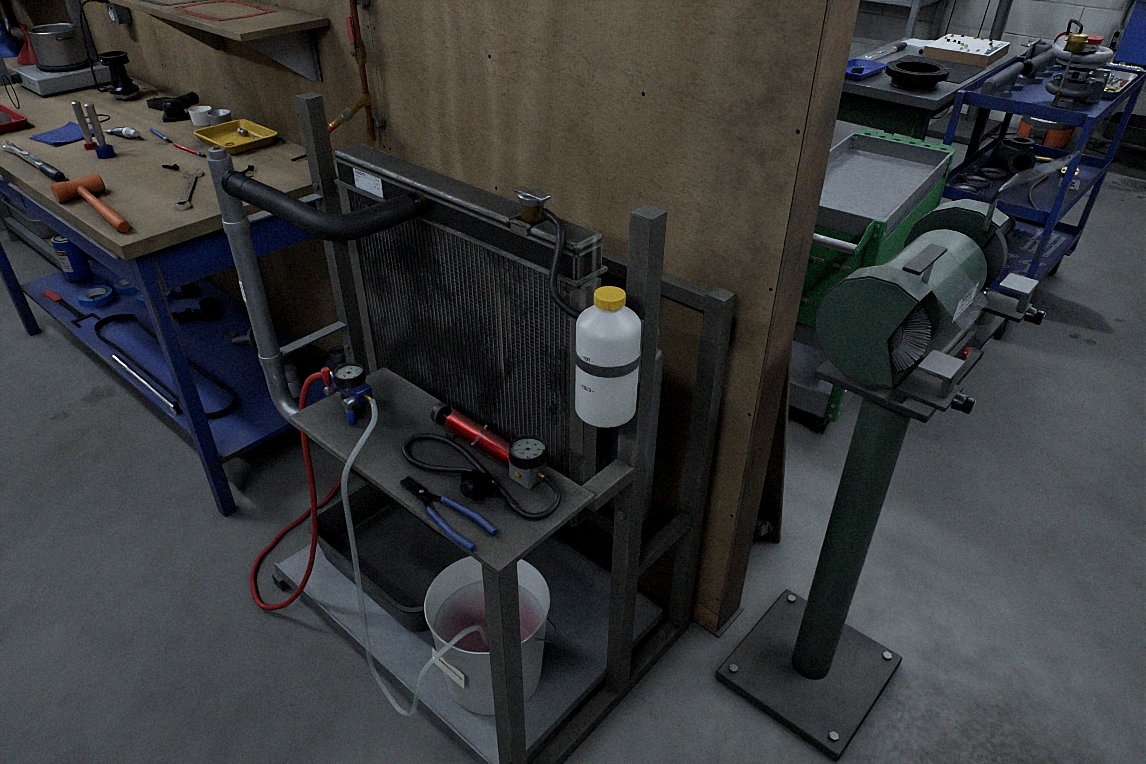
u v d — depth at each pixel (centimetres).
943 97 294.3
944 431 270.3
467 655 158.7
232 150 226.4
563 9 149.9
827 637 180.0
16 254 375.0
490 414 167.9
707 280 155.3
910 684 191.9
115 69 264.5
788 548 227.2
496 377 160.3
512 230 135.3
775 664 192.8
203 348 273.8
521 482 137.7
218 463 226.8
